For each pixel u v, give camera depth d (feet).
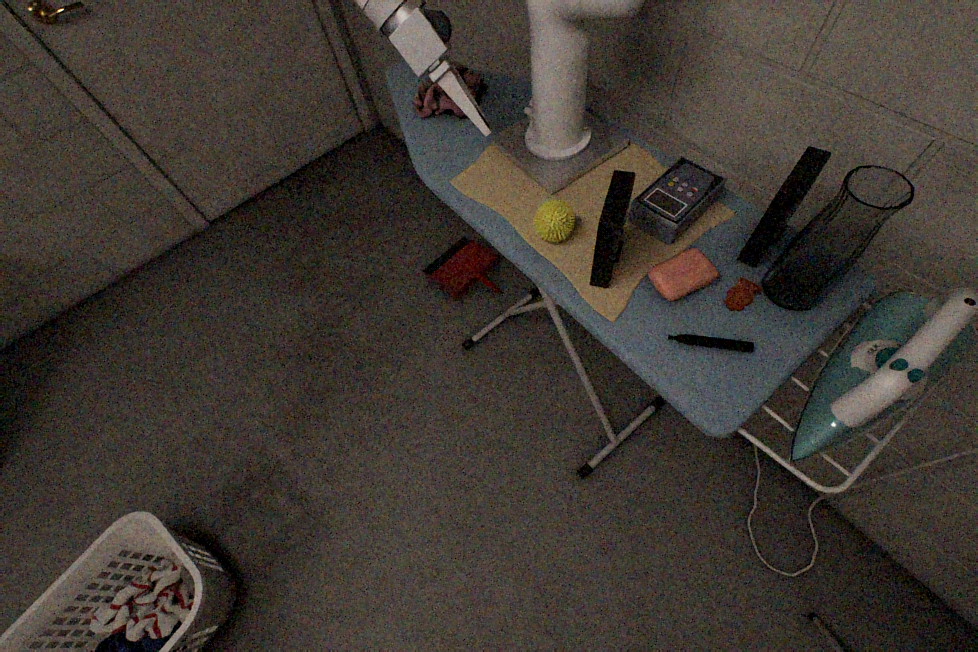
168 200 6.505
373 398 5.337
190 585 4.394
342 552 4.550
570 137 2.666
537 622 4.067
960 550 3.304
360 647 4.135
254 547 4.675
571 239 2.510
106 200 6.007
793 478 4.388
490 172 2.845
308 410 5.362
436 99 3.207
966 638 3.667
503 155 2.908
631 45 2.939
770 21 2.232
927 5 1.772
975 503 2.964
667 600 4.031
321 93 6.906
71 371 6.060
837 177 2.421
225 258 6.741
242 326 6.086
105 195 5.963
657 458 4.628
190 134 6.146
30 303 6.233
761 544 4.154
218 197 6.941
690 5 2.490
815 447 1.789
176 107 5.844
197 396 5.638
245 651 4.229
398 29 1.821
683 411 2.009
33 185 5.427
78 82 5.096
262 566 4.575
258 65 6.124
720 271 2.298
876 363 1.787
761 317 2.148
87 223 6.042
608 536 4.335
